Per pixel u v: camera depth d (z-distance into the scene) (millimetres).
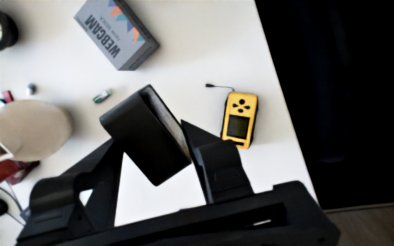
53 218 101
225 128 463
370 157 1148
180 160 158
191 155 160
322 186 1233
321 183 1230
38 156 497
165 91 505
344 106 376
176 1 455
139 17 479
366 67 1061
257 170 502
